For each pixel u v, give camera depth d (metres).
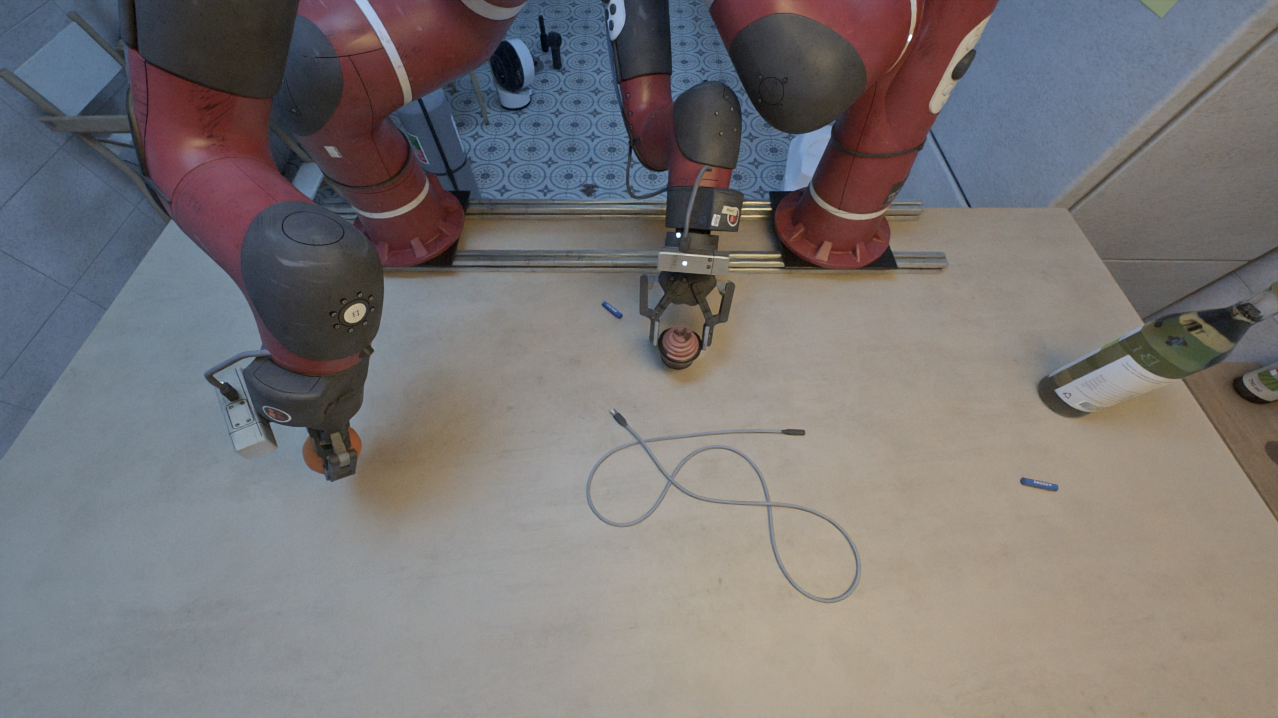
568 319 0.770
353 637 0.544
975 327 0.752
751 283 0.804
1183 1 0.727
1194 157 0.843
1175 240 1.032
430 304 0.790
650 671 0.524
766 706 0.506
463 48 0.555
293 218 0.312
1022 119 1.023
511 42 2.376
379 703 0.512
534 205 0.866
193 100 0.304
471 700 0.513
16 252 1.341
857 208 0.697
